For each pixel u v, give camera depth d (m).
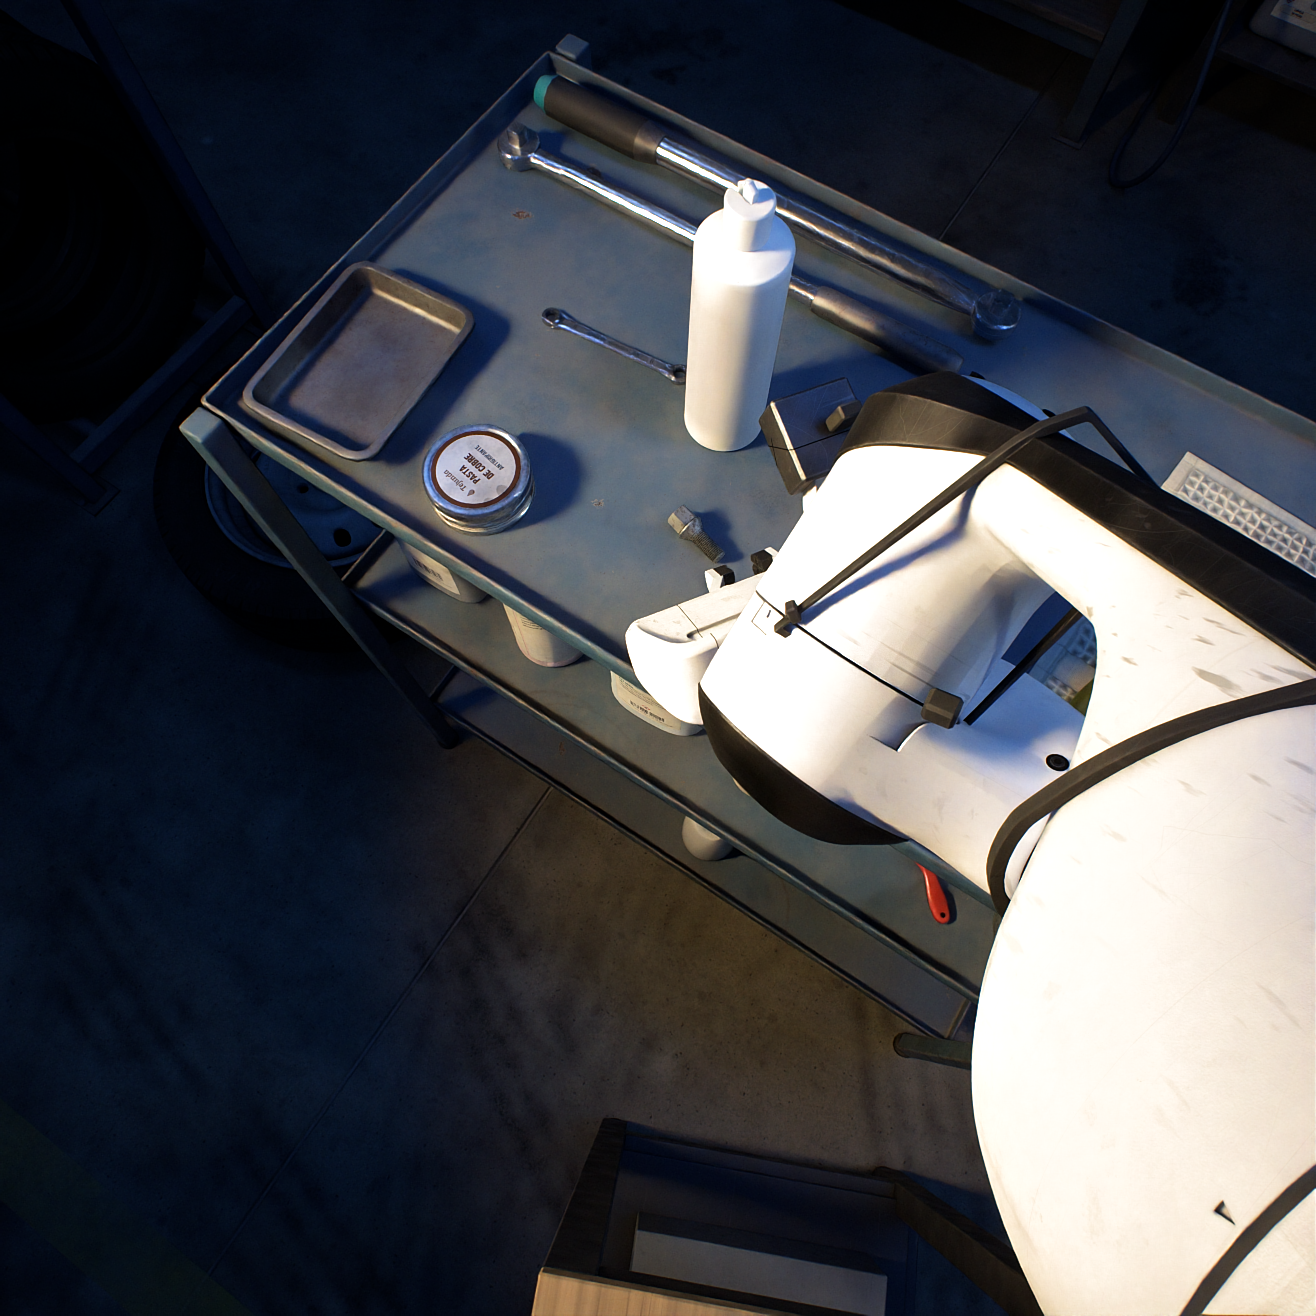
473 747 1.534
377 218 1.927
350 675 1.576
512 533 0.688
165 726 1.541
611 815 1.367
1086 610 0.236
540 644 0.933
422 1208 1.301
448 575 0.959
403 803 1.500
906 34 2.135
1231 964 0.140
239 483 0.749
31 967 1.407
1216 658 0.185
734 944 1.429
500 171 0.812
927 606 0.321
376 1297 1.264
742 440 0.702
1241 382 1.807
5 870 1.457
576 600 0.669
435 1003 1.395
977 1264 0.889
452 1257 1.281
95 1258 1.276
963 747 0.338
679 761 0.966
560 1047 1.376
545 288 0.768
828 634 0.330
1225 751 0.169
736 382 0.631
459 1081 1.358
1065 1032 0.156
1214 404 0.734
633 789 1.381
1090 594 0.231
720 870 1.341
